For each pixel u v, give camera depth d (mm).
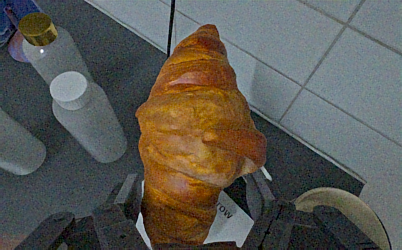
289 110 386
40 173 372
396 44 232
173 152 136
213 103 140
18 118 405
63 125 404
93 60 458
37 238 107
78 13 501
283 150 406
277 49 318
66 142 393
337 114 334
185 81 147
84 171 377
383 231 234
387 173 369
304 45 291
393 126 295
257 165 151
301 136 414
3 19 477
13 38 444
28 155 382
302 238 123
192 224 146
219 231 242
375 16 226
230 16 326
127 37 483
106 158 386
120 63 458
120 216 121
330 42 269
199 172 137
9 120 403
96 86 436
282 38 302
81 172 376
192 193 142
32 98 421
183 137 135
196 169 136
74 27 487
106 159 386
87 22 493
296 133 416
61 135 397
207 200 147
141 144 155
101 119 412
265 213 122
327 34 265
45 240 106
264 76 367
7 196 357
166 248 104
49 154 384
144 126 143
